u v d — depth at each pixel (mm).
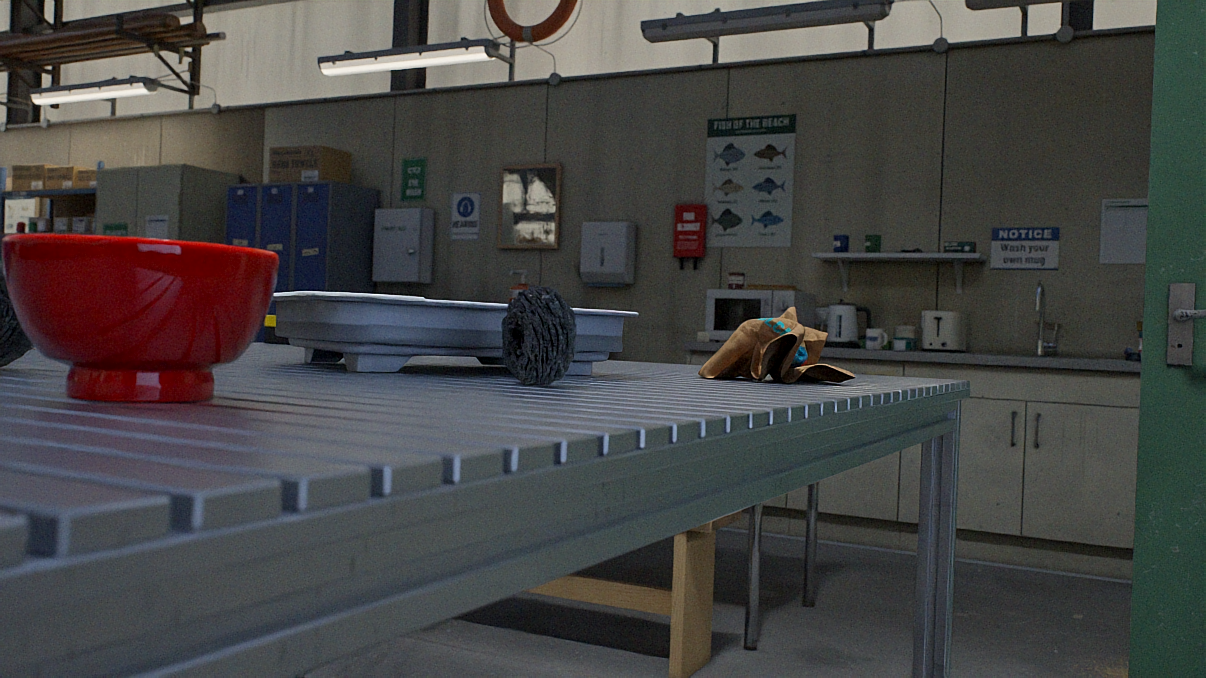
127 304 556
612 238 5883
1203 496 1904
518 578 475
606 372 1273
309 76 7437
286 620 361
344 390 770
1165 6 1948
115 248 550
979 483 4531
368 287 6762
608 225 5896
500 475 445
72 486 303
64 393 632
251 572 334
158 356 576
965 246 4981
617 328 1140
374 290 6815
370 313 1000
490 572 455
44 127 8431
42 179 7830
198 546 303
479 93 6477
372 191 6761
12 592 254
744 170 5665
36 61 8195
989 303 5077
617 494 559
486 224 6438
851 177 5398
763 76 5627
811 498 3723
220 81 7848
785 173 5558
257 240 6707
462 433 494
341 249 6525
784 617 3574
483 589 450
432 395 744
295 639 352
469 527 439
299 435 457
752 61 5628
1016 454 4464
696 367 1600
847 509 4794
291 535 335
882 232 5320
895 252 5288
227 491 312
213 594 321
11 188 7972
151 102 8211
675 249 5802
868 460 1042
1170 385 1933
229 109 7451
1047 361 4376
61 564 265
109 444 401
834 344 5106
